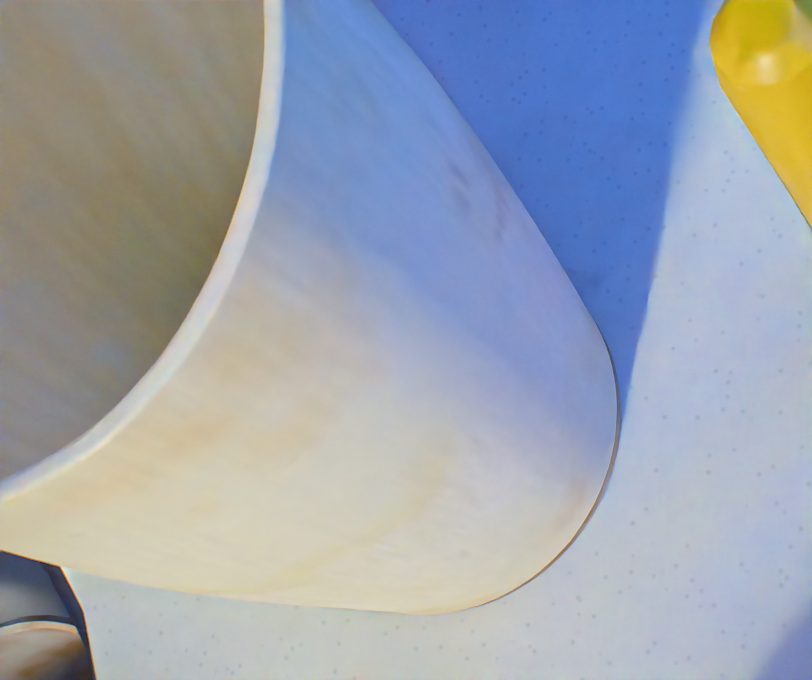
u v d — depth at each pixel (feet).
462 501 0.687
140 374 0.822
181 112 0.780
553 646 0.827
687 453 0.834
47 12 0.707
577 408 0.773
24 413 0.739
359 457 0.596
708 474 0.826
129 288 0.816
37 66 0.726
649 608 0.815
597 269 0.886
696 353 0.850
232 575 0.621
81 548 0.556
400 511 0.647
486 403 0.663
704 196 0.877
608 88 0.919
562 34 0.942
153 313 0.830
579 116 0.920
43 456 0.728
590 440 0.801
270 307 0.516
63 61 0.731
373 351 0.573
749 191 0.868
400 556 0.685
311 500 0.592
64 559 0.575
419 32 0.979
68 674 1.372
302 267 0.525
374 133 0.566
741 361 0.839
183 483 0.534
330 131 0.537
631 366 0.861
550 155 0.919
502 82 0.946
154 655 0.909
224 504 0.559
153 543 0.565
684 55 0.908
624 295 0.875
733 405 0.833
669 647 0.805
